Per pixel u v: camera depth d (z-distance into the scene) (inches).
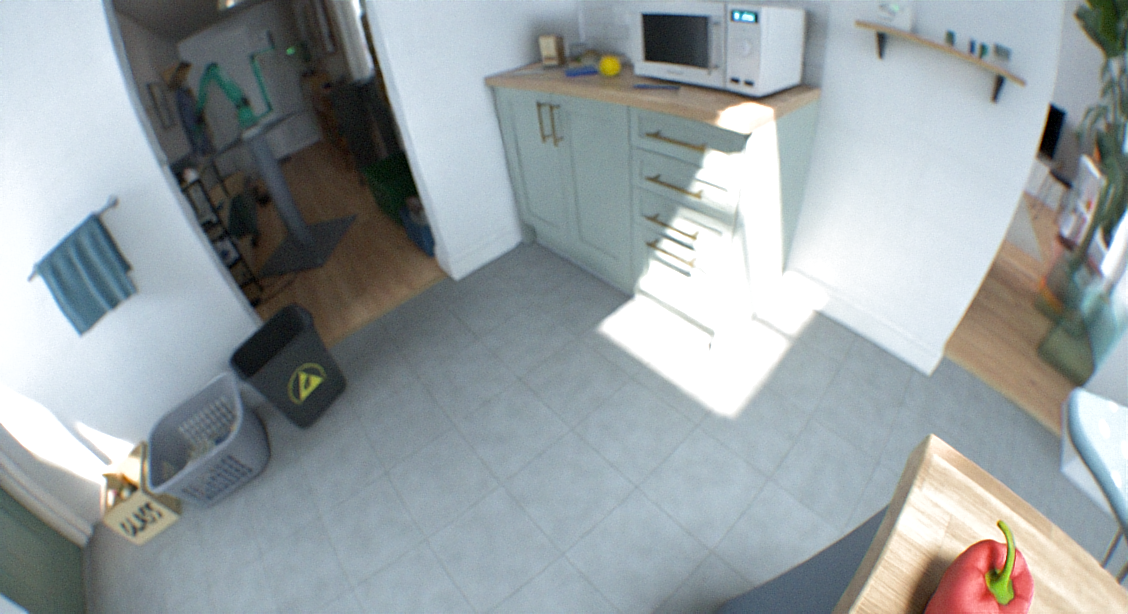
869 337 54.06
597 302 69.47
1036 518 5.59
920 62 29.56
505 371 60.66
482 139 68.86
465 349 65.08
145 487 38.02
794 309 61.81
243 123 73.92
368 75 124.98
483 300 73.72
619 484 45.22
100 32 20.36
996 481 7.35
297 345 50.46
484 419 54.61
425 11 50.41
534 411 54.70
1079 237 50.80
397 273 84.32
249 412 55.70
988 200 29.91
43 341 27.42
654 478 45.10
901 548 7.38
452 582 38.05
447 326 69.72
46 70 16.02
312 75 149.31
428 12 50.78
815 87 42.61
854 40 35.01
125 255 35.94
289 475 49.48
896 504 8.92
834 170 47.55
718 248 46.12
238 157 175.86
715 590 33.92
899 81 33.23
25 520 20.11
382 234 98.92
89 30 18.85
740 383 53.14
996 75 21.84
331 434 54.75
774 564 34.45
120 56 25.39
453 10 52.99
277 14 150.81
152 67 76.93
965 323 51.50
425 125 60.62
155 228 38.27
